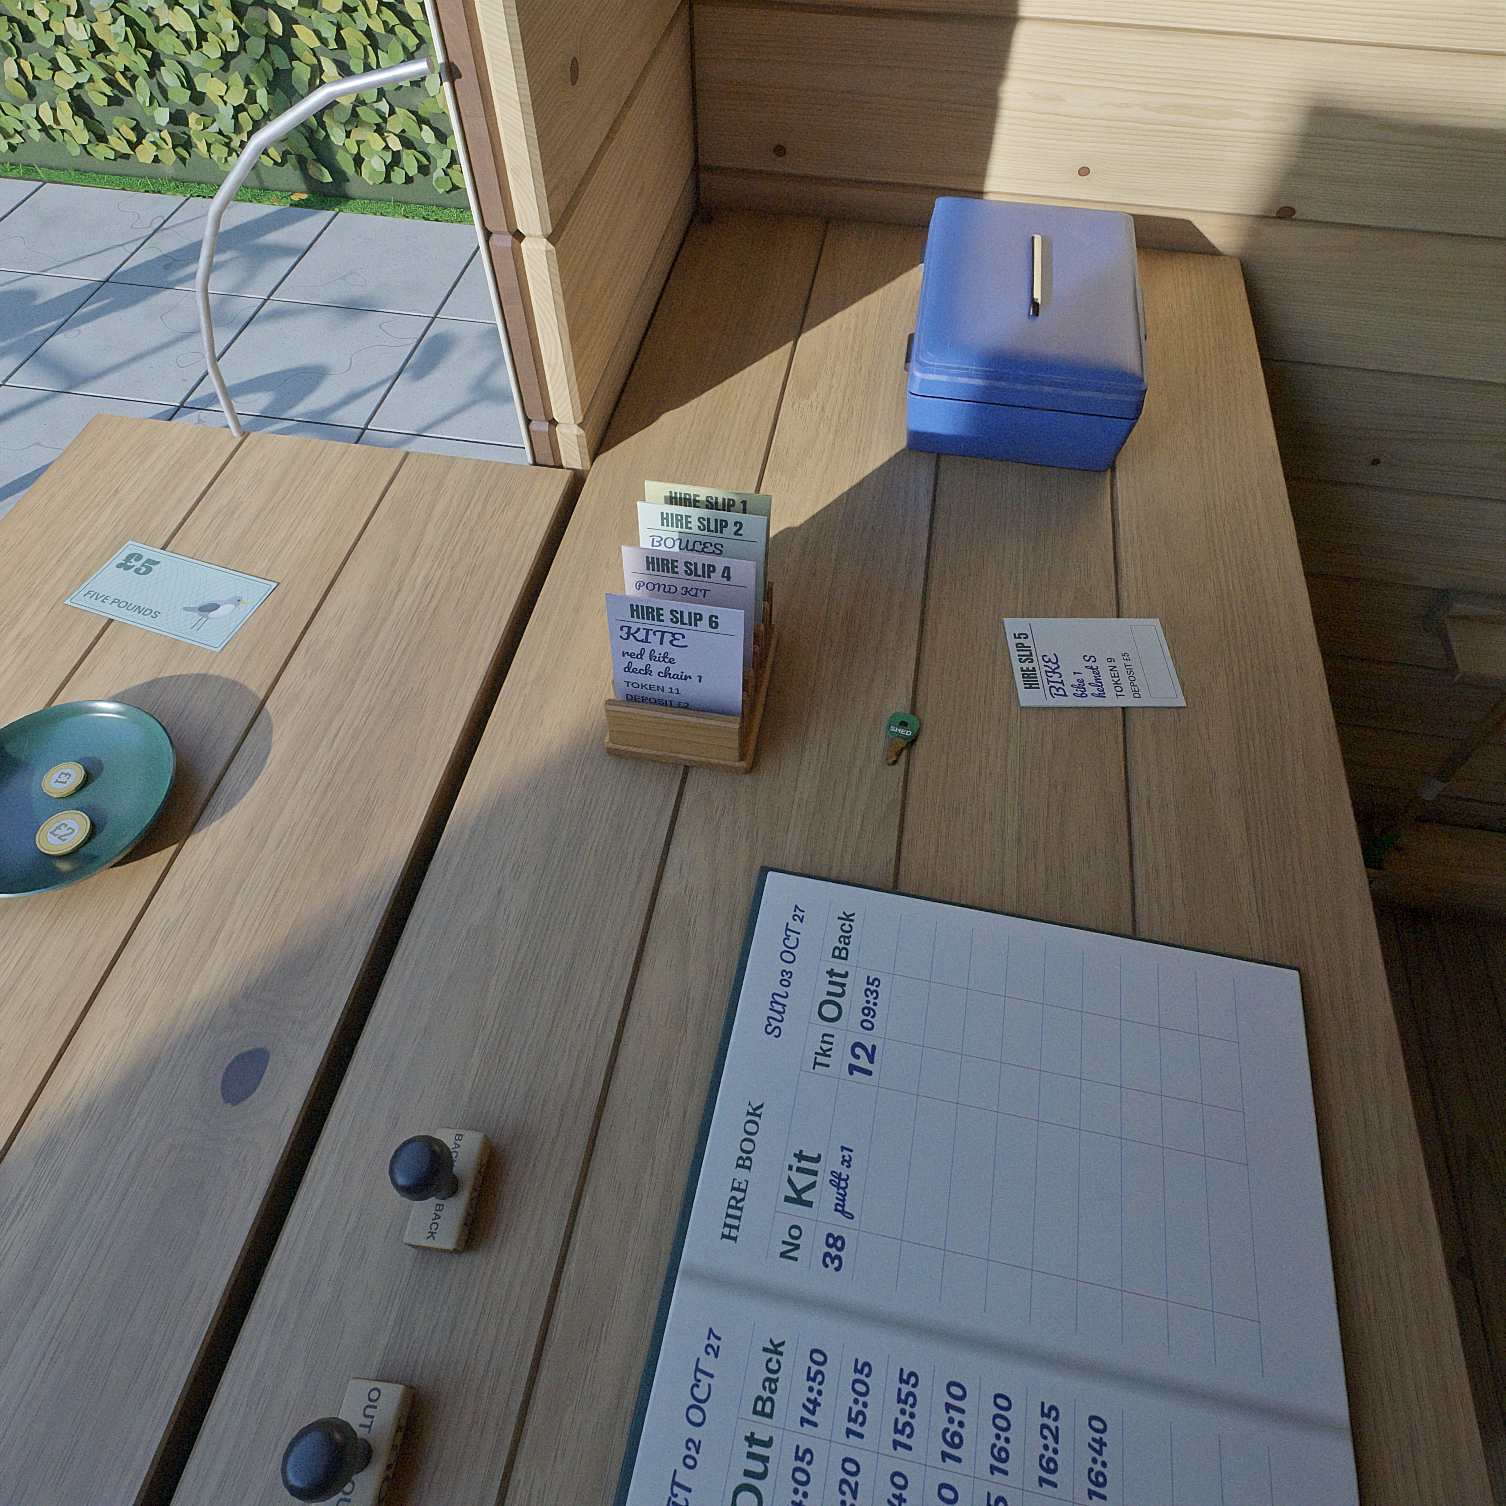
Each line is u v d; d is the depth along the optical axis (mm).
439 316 2483
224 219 2743
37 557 683
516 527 704
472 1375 412
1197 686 625
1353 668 1330
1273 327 971
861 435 766
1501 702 1251
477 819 566
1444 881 1488
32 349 2389
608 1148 464
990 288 736
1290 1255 426
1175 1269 423
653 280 854
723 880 544
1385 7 756
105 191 2829
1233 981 497
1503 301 915
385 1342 418
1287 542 701
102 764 582
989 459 751
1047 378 682
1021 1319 412
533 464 752
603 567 682
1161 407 789
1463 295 917
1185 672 632
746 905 536
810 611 660
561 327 651
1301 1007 490
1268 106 821
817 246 925
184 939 522
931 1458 384
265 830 560
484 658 634
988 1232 431
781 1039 479
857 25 824
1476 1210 1309
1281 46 788
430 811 570
